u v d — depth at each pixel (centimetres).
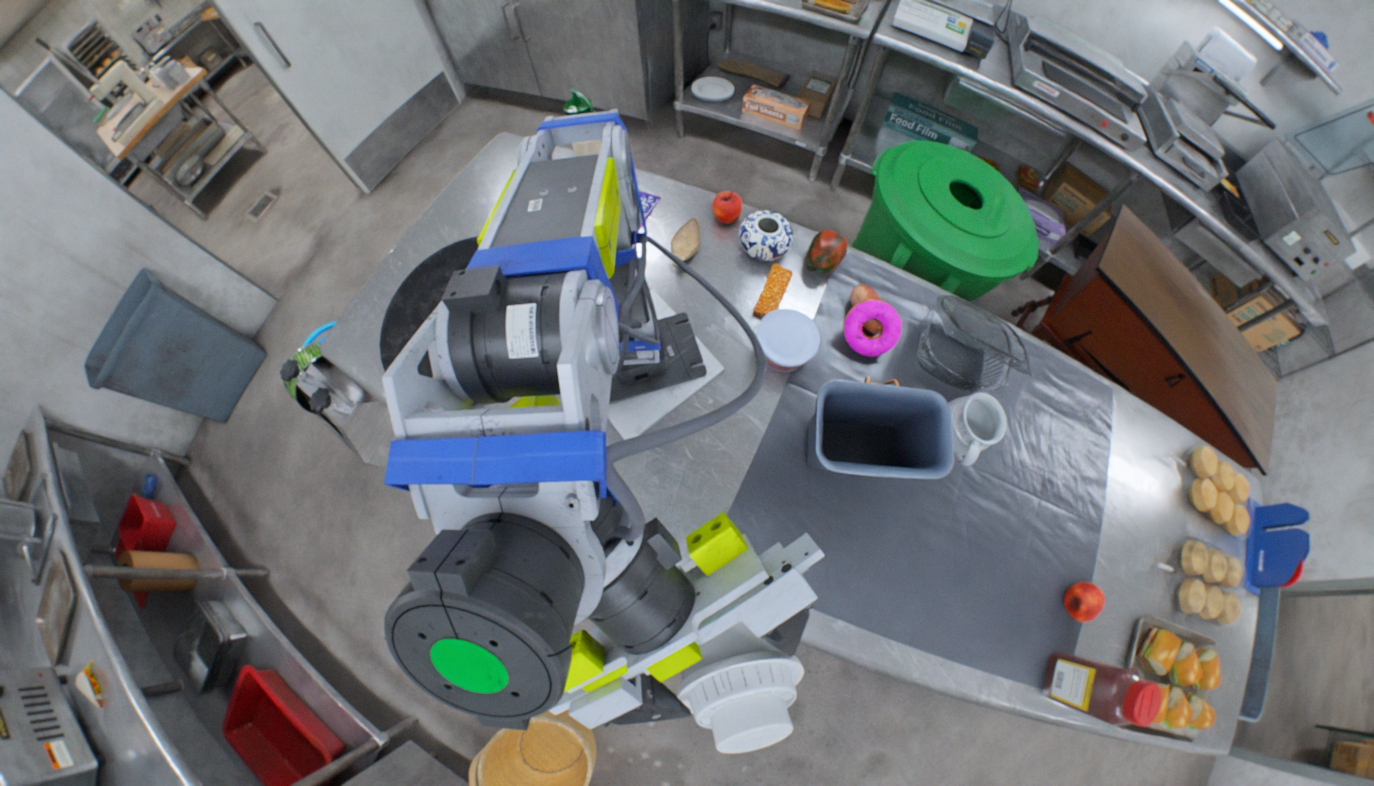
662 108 232.5
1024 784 99.5
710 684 23.9
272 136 252.6
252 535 136.2
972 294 114.9
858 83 206.4
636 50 166.6
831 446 67.2
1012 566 58.7
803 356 68.0
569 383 13.2
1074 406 69.5
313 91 149.2
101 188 78.6
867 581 59.2
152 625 93.4
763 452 67.4
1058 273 189.5
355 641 123.6
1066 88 104.4
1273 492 121.7
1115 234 103.0
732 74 208.7
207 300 143.5
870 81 143.5
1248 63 77.7
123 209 90.5
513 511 14.4
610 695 20.4
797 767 111.1
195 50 289.3
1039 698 49.2
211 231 212.2
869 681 122.5
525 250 19.5
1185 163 96.6
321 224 205.3
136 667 76.4
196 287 135.8
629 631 19.0
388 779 78.2
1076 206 162.2
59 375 78.4
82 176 69.4
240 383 159.1
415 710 115.3
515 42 185.2
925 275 114.3
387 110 195.1
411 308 77.9
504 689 10.4
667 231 84.4
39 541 47.1
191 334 125.8
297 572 132.1
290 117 261.6
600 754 113.4
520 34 173.1
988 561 59.3
